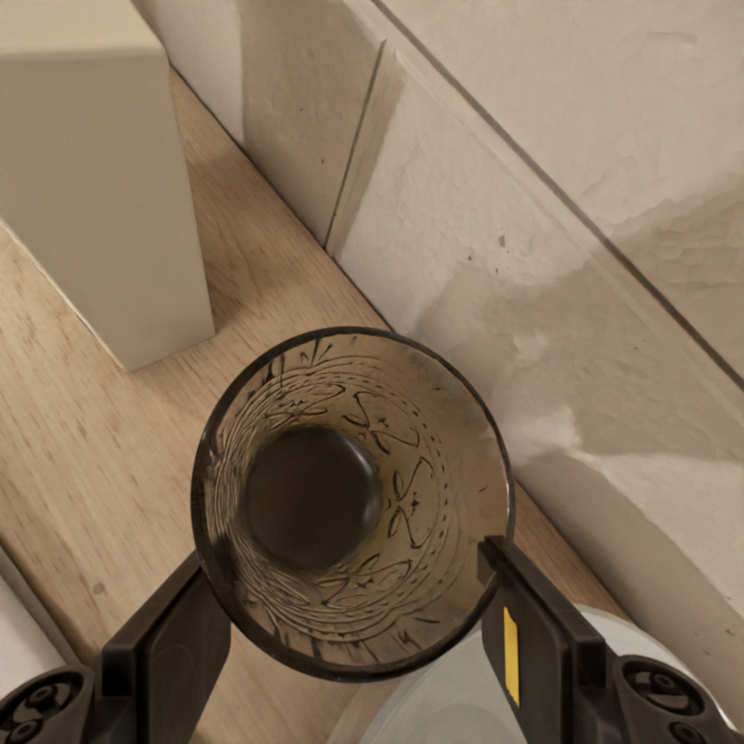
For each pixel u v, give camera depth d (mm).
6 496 138
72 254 98
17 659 119
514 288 147
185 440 164
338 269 228
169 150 90
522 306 149
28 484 141
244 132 232
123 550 143
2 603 123
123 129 80
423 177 151
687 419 124
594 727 53
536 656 67
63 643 126
